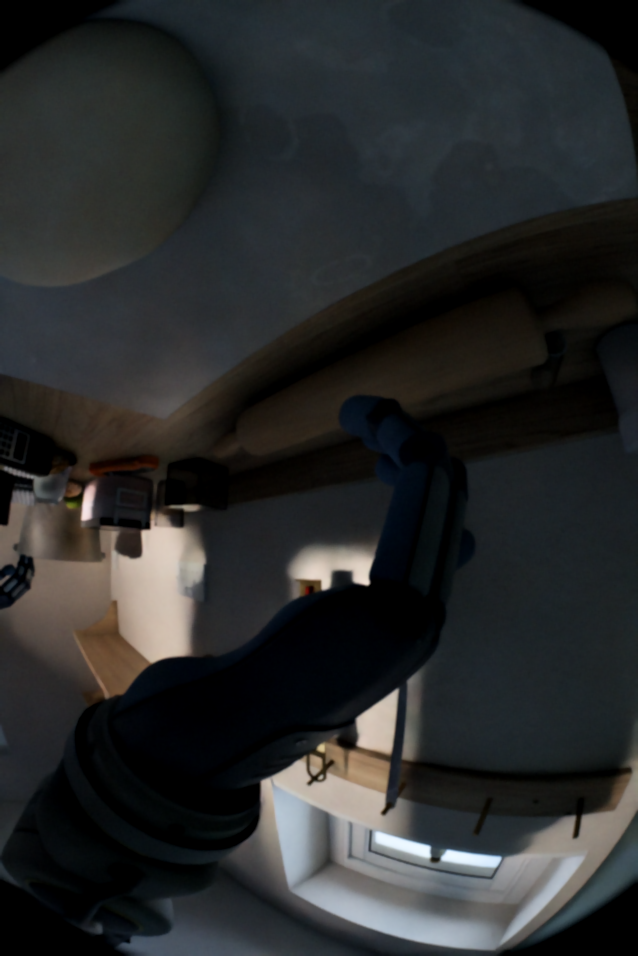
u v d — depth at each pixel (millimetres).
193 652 629
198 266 120
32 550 608
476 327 146
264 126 57
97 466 469
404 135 60
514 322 133
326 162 74
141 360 188
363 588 59
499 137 51
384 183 82
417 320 188
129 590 966
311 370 251
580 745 165
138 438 375
